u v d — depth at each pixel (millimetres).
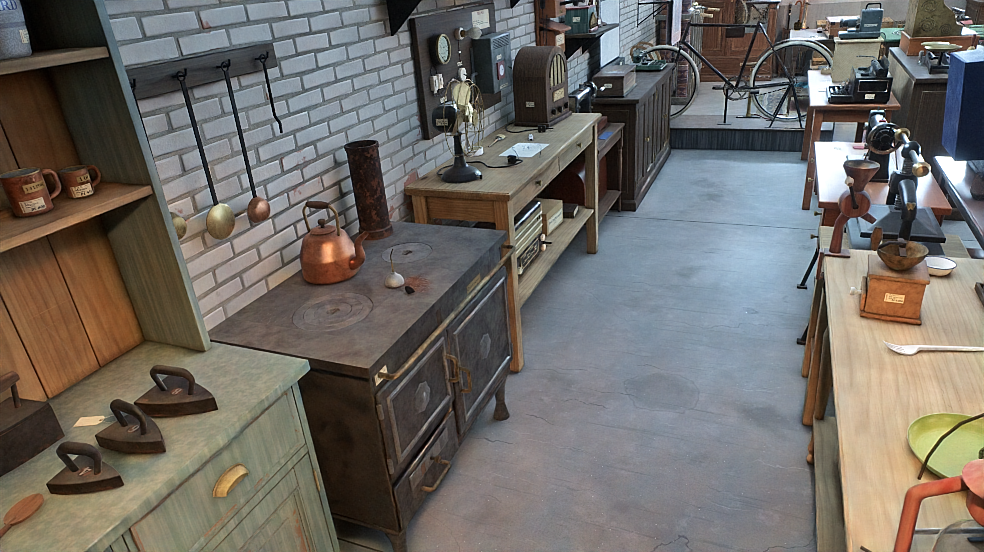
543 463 2377
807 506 2103
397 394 1730
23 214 1221
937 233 2074
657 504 2159
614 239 4217
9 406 1254
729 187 4962
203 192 1765
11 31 1128
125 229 1468
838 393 1354
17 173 1244
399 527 1851
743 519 2075
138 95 1534
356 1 2301
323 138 2215
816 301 2568
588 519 2123
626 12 6140
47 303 1390
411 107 2722
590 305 3437
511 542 2063
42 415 1246
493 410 2685
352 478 1826
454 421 2094
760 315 3211
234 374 1451
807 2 8451
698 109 7482
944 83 3802
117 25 1491
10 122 1286
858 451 1196
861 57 4566
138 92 1533
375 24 2421
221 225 1770
